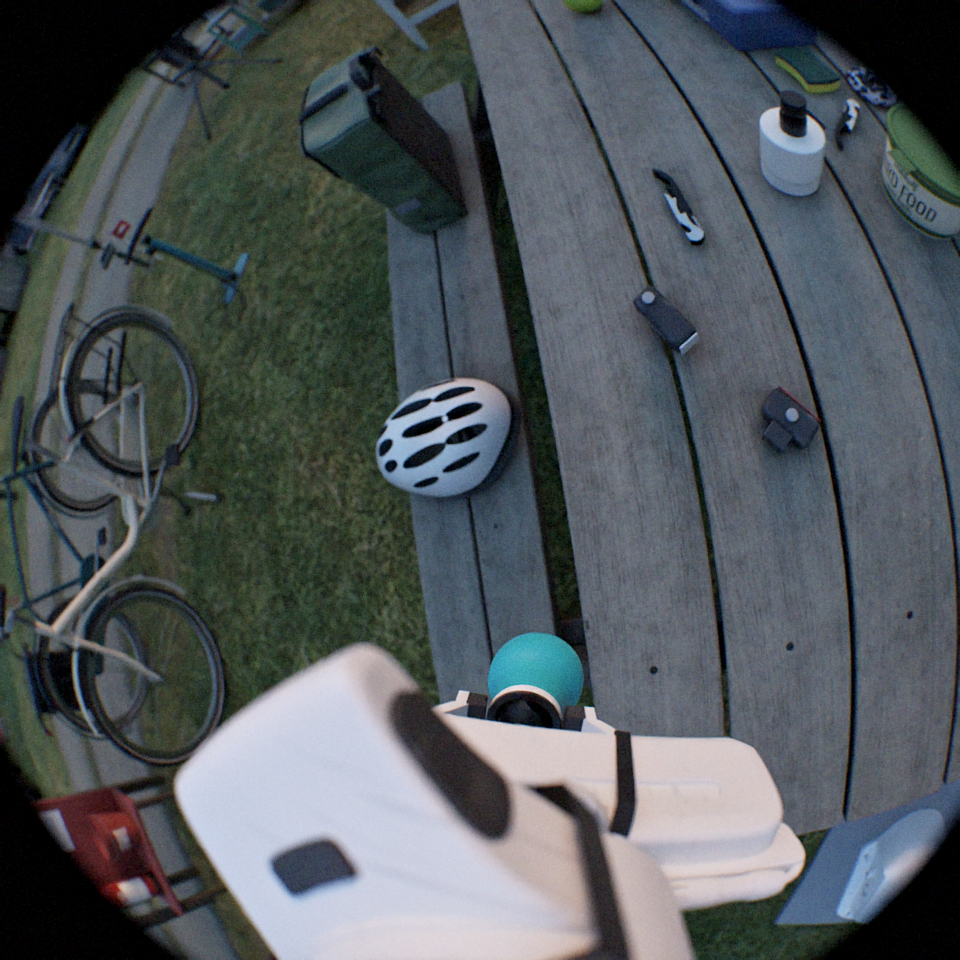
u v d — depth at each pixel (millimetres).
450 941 58
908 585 385
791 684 432
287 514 1702
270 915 70
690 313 500
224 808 77
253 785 76
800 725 421
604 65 552
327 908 68
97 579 1361
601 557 524
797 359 451
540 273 572
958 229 327
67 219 4760
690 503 491
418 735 81
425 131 872
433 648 935
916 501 387
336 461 1622
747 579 462
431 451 963
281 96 2130
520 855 72
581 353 547
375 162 748
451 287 974
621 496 520
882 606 397
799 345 467
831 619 421
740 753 174
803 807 403
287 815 73
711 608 475
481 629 899
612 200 540
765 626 450
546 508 1330
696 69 494
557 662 271
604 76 551
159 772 2143
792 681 431
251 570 1771
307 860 69
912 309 389
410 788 71
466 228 972
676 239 508
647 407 515
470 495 917
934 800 401
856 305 420
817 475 438
